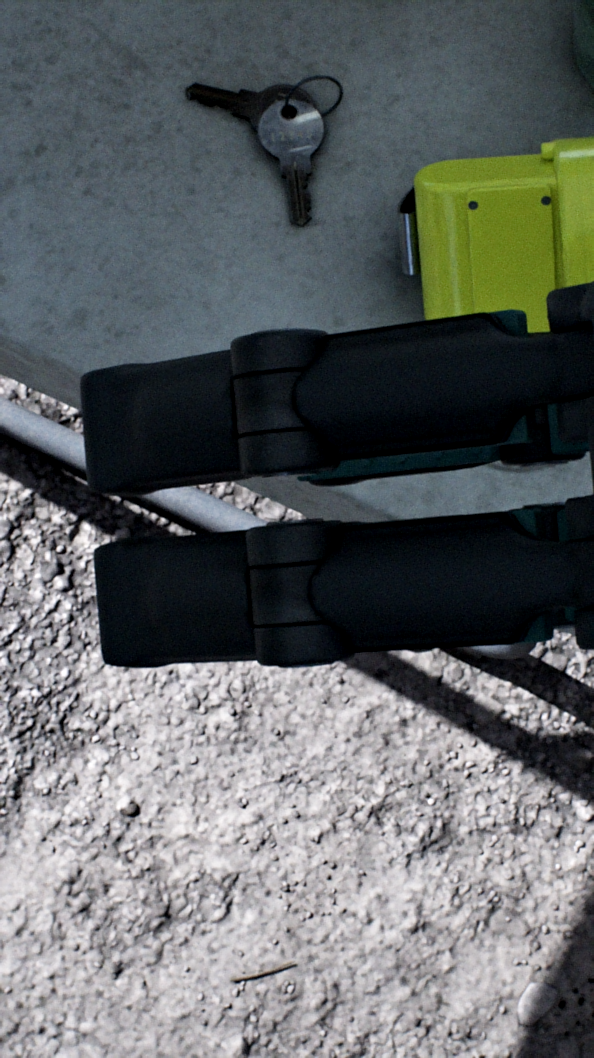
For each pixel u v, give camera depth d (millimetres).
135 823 1423
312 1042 1371
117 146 760
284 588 328
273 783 1432
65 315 736
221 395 338
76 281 741
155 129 762
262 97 763
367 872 1411
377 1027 1375
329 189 753
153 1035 1373
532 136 761
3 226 748
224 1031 1374
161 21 778
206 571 345
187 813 1425
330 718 1448
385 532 326
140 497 1488
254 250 745
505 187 682
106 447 363
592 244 677
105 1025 1375
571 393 302
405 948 1393
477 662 1462
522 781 1432
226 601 339
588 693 1454
